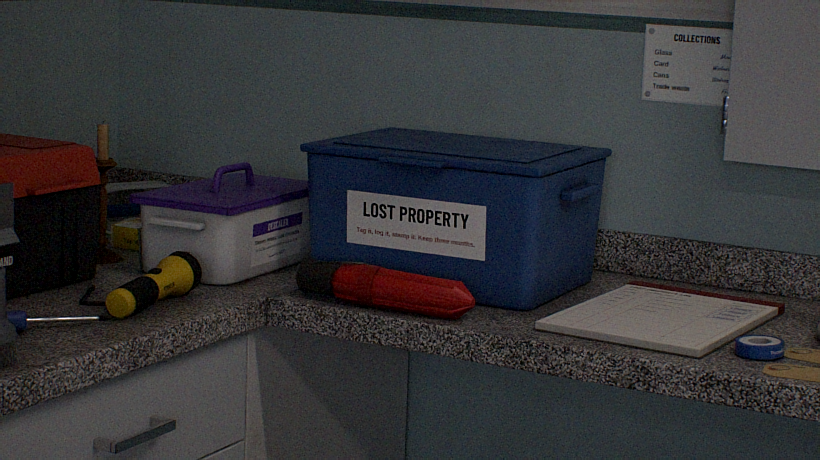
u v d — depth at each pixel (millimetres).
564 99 2288
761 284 2173
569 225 2085
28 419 1686
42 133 2513
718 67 2172
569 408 2352
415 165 2013
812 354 1850
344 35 2446
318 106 2485
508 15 2311
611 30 2239
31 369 1661
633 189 2257
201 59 2578
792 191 2149
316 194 2111
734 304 2049
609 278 2233
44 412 1707
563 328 1897
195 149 2608
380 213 2072
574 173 2071
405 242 2063
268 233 2151
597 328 1890
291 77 2501
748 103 2070
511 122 2332
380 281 1975
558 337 1886
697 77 2188
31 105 2483
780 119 2053
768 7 2040
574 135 2288
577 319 1932
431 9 2369
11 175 1937
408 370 2474
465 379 2428
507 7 2310
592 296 2114
